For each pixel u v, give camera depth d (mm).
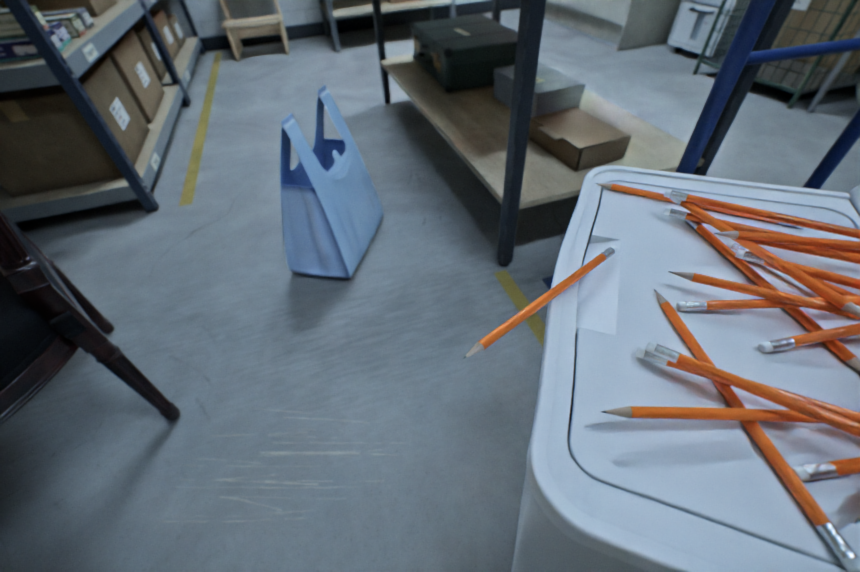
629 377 270
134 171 1401
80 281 1235
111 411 902
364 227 1221
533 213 1356
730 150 1594
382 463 787
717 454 231
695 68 2203
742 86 989
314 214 1038
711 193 421
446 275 1161
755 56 507
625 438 241
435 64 1612
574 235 376
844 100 1865
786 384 260
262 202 1504
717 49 2075
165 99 2060
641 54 2534
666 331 296
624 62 2439
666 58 2450
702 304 301
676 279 333
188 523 728
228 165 1740
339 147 1193
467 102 1530
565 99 1339
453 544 682
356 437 828
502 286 1116
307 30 3308
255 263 1248
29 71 1134
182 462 809
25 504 770
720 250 350
